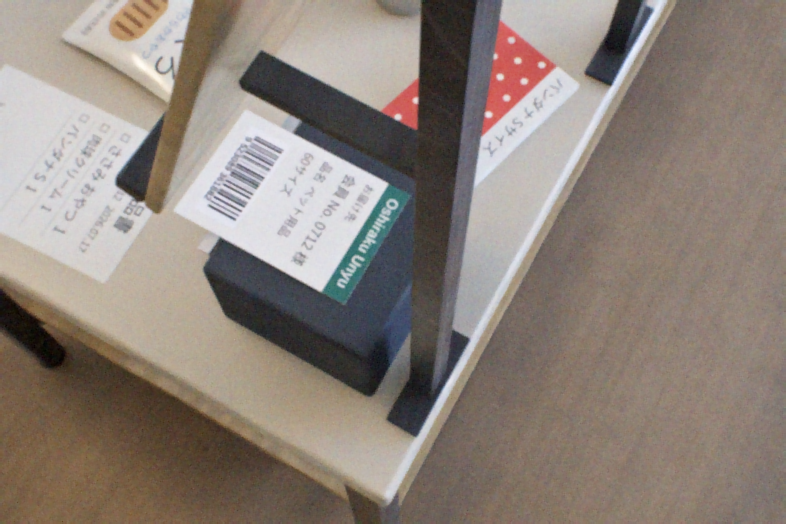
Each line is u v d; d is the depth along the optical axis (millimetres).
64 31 665
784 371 1406
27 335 1291
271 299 509
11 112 639
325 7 674
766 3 1657
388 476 547
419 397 561
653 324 1433
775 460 1356
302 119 341
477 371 1404
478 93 282
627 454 1358
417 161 316
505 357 1413
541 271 1466
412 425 554
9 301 1214
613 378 1401
